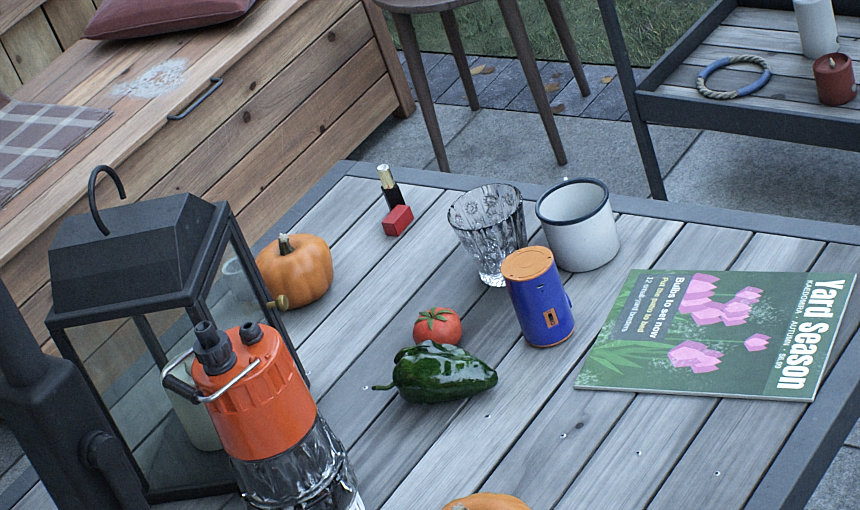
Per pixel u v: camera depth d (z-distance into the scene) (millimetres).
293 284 2020
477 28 4196
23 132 3441
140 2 3575
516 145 3679
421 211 2153
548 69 3913
